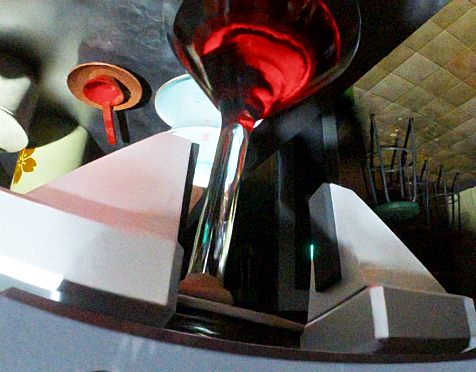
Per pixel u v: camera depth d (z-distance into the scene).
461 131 2.120
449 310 0.058
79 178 0.052
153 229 0.050
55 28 0.256
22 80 0.282
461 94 1.745
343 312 0.061
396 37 0.261
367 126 2.180
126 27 0.264
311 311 0.074
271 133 0.428
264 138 0.441
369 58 0.291
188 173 0.068
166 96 0.338
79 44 0.279
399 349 0.052
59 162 0.383
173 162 0.065
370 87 1.801
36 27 0.251
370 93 1.852
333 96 0.350
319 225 0.078
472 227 2.735
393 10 0.234
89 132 0.435
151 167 0.061
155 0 0.238
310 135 1.416
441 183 2.998
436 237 2.554
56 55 0.290
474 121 1.985
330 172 1.364
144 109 0.385
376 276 0.061
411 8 0.228
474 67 1.512
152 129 0.427
